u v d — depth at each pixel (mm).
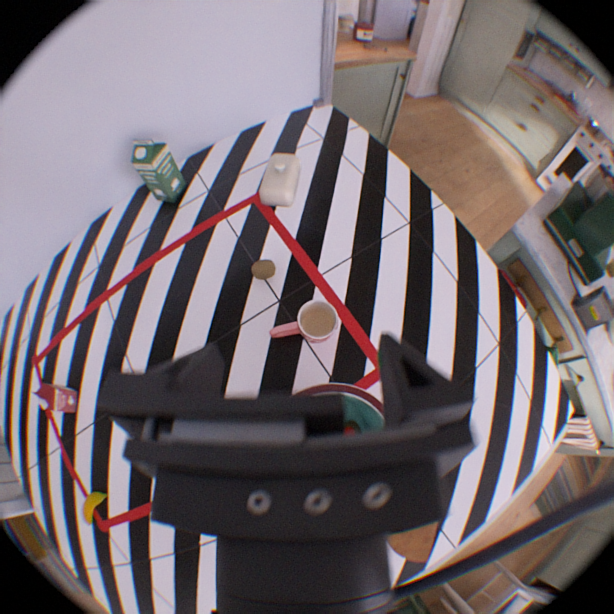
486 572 940
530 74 1187
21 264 514
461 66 1646
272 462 63
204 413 74
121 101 415
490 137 2035
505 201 1767
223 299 588
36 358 524
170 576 376
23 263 520
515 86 1342
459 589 913
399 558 418
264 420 75
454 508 454
